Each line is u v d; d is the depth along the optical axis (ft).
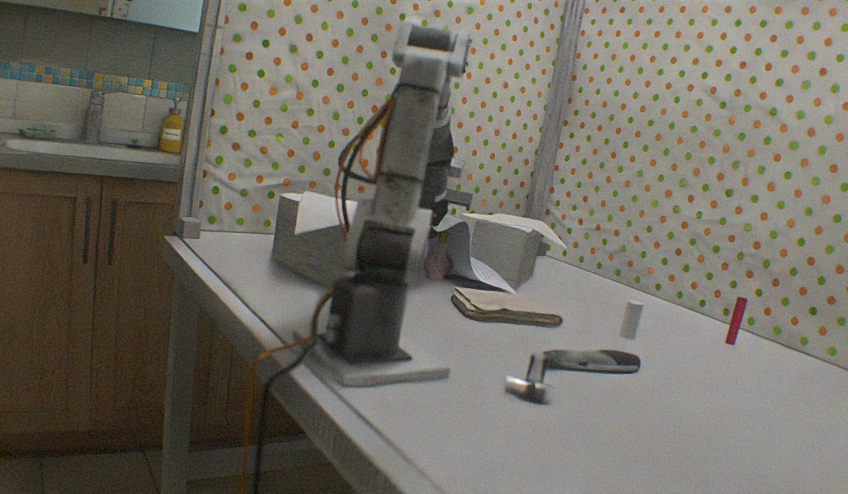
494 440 2.116
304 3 4.436
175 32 6.415
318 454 5.284
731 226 4.530
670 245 4.966
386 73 4.951
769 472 2.159
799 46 4.084
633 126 5.289
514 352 3.076
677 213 4.920
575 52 5.824
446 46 2.689
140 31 6.219
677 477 2.037
